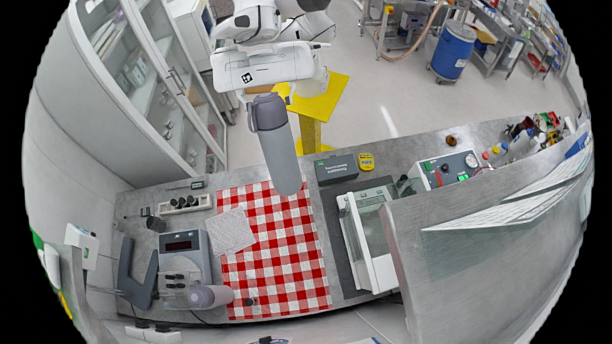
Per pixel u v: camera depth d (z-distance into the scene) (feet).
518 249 0.622
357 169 2.870
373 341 1.072
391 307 2.062
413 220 0.730
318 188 2.974
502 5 11.439
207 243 2.629
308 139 4.833
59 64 1.163
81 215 2.128
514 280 0.566
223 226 2.762
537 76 8.273
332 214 2.653
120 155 2.776
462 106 7.081
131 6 2.045
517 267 0.588
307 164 3.146
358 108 7.141
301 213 2.821
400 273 0.689
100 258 2.281
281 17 1.362
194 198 2.765
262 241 2.674
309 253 2.588
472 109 7.012
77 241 1.360
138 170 3.219
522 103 7.187
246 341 1.695
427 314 0.575
